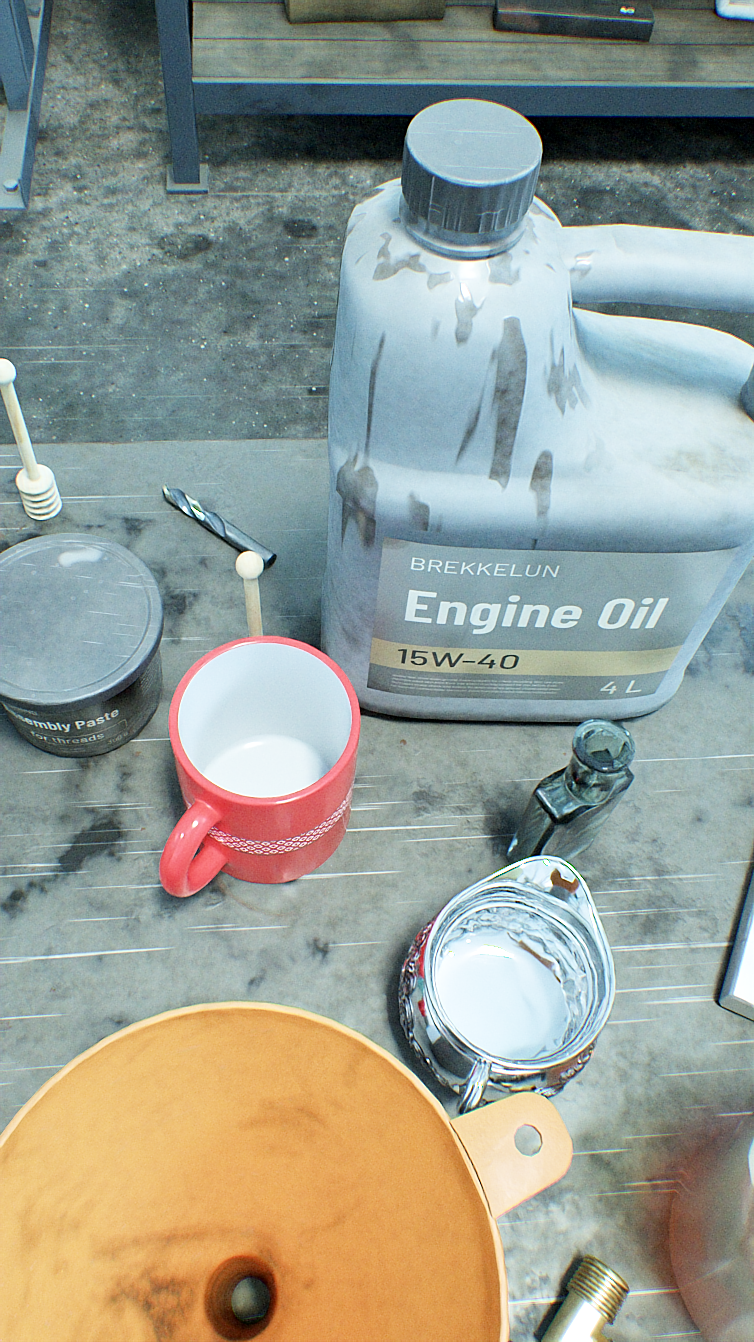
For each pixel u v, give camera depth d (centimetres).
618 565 44.2
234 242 203.3
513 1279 43.7
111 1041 29.2
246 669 48.9
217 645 58.0
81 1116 30.1
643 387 42.6
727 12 211.9
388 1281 30.5
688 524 41.9
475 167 33.1
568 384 38.8
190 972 49.1
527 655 50.3
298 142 219.8
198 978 49.0
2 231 201.3
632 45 206.8
